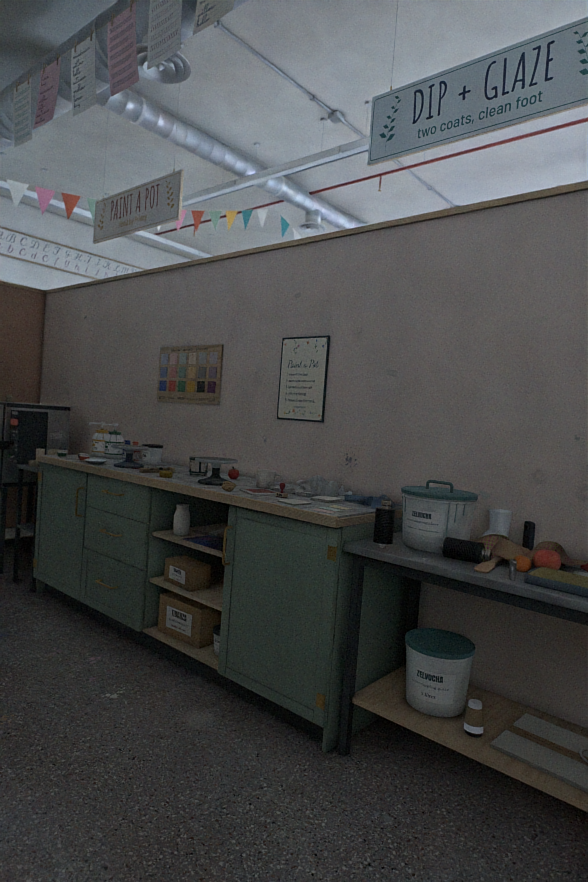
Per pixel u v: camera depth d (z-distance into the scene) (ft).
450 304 7.934
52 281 24.207
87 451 14.274
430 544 6.630
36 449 12.314
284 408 9.899
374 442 8.712
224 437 10.945
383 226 8.631
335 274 9.262
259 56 12.506
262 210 20.536
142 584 9.408
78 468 10.675
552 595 5.278
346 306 9.106
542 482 7.084
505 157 16.352
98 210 14.461
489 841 5.643
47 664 8.751
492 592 5.763
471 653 6.599
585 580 5.472
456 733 6.257
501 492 7.418
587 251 6.795
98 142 17.275
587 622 5.184
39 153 18.343
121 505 9.852
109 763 6.435
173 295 12.079
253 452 10.422
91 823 5.492
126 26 7.548
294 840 5.464
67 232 24.530
